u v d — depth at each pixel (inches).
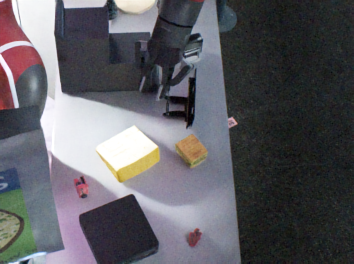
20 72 56.60
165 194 61.19
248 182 99.12
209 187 61.10
